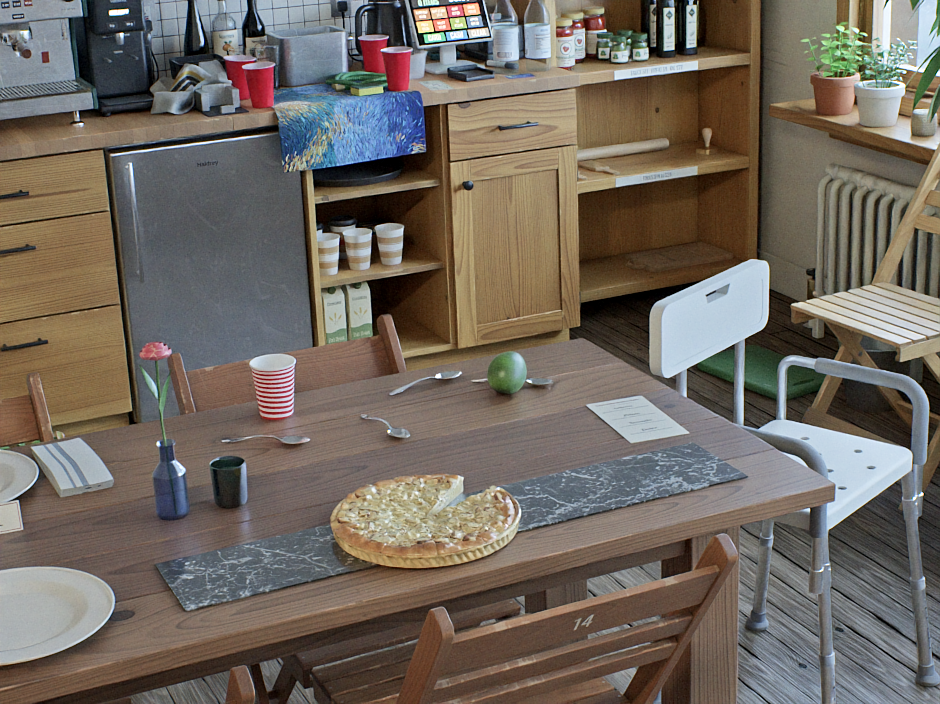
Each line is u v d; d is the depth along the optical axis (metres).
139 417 4.863
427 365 5.283
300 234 4.909
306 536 2.447
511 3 5.525
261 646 2.346
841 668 3.511
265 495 2.600
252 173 4.793
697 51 5.761
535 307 5.304
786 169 5.826
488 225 5.149
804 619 3.717
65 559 2.412
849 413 4.864
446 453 2.730
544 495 2.550
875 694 3.408
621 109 5.927
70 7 4.500
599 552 2.403
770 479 2.580
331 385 3.197
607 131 5.929
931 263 4.975
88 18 4.730
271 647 2.353
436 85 4.995
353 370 3.221
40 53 4.695
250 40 5.173
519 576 2.355
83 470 2.692
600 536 2.415
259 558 2.384
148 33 5.020
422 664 2.167
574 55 5.493
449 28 5.191
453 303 5.190
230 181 4.772
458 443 2.768
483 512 2.440
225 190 4.773
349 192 4.959
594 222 6.013
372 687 2.653
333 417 2.903
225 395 3.118
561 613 2.175
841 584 3.866
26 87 4.695
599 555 2.404
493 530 2.388
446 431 2.820
